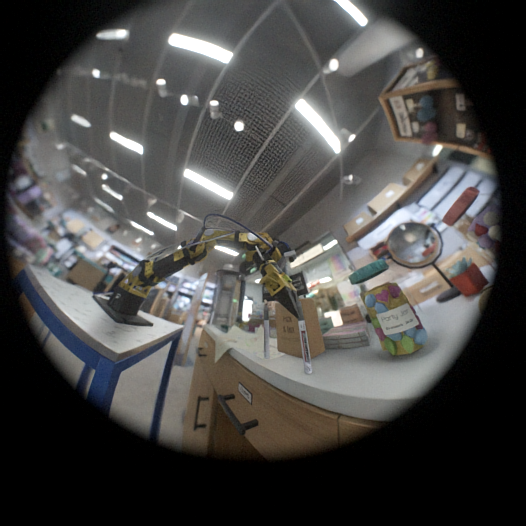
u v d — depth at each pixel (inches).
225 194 106.35
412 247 5.94
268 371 3.49
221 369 5.86
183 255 11.53
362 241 44.32
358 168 69.67
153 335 4.54
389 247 8.86
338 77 31.32
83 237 71.35
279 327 8.40
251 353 6.20
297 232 115.05
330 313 42.39
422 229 5.16
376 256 35.13
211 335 12.58
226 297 35.51
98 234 95.75
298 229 115.88
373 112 38.69
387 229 33.51
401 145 31.74
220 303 33.11
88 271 41.50
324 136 63.12
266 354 5.40
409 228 6.82
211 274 216.86
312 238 91.98
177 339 8.64
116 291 5.71
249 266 162.79
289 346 6.10
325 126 57.99
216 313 29.74
